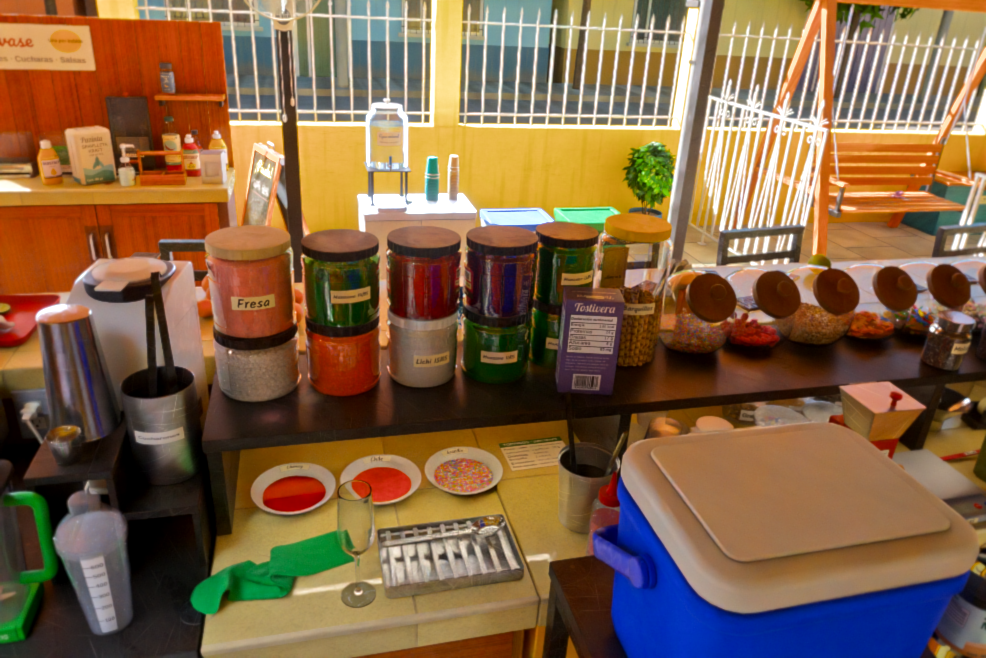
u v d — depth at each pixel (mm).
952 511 858
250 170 4999
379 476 1497
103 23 3458
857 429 1353
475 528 1340
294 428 1282
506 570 1262
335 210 5716
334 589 1225
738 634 756
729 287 1567
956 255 2783
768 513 828
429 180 4032
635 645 950
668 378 1528
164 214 3491
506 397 1420
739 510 830
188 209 3509
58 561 1200
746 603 738
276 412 1326
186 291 1398
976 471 1628
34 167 3543
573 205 6199
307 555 1289
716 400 1475
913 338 1786
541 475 1549
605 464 1412
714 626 760
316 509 1408
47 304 1760
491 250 1346
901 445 1729
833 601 777
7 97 3486
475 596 1228
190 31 3563
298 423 1297
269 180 4726
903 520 829
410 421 1323
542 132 5866
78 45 3465
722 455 930
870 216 7015
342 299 1298
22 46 3410
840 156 5739
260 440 1258
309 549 1304
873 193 5982
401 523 1385
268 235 1309
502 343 1422
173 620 1146
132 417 1191
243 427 1276
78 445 1140
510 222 4111
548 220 4173
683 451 934
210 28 3579
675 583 807
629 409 1429
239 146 5344
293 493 1432
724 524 807
